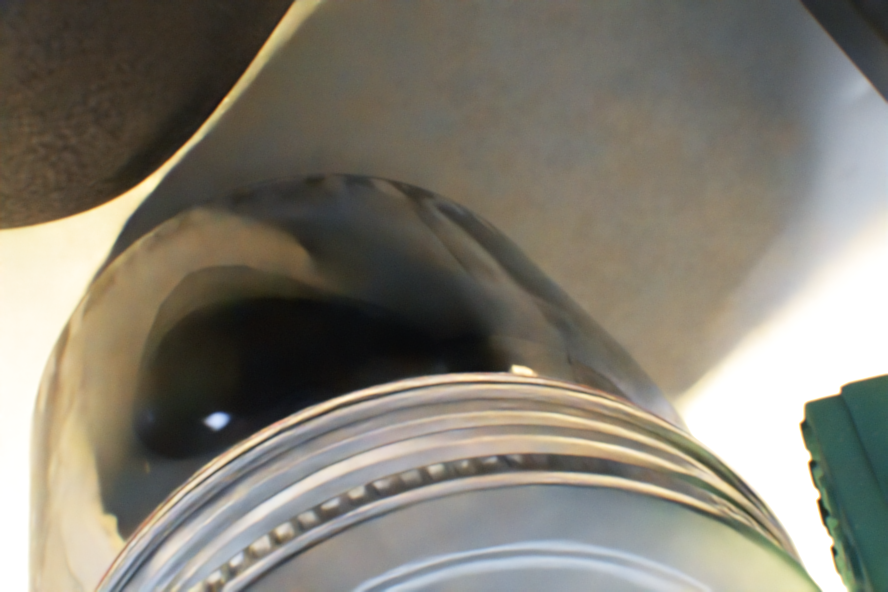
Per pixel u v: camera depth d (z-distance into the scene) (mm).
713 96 244
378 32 231
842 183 253
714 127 246
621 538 153
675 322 255
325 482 153
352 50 231
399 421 159
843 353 262
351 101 233
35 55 187
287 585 147
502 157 240
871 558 142
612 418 166
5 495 240
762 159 249
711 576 157
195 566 153
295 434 159
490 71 236
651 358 256
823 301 259
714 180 249
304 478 154
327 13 229
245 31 196
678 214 249
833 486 151
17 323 233
